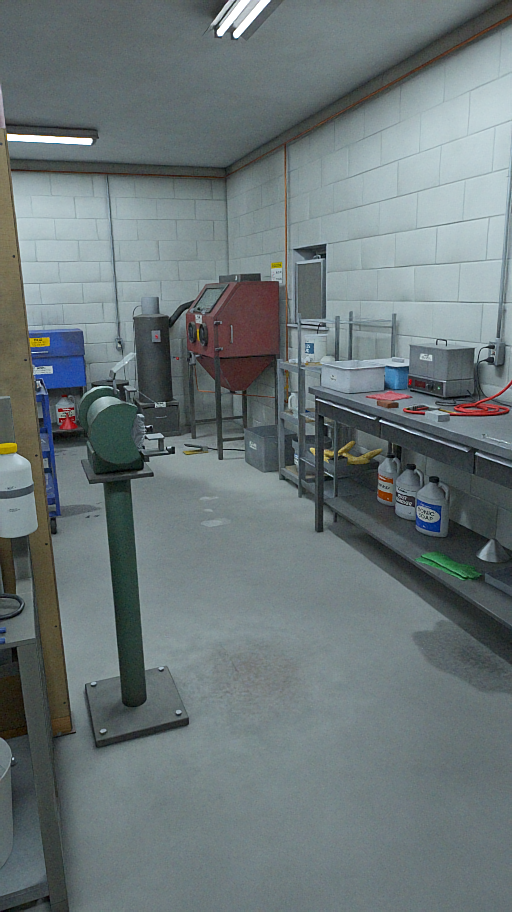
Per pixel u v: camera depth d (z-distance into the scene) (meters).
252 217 5.949
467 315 3.265
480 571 2.823
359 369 3.366
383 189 3.861
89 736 2.126
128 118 4.567
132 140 5.231
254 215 5.898
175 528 3.972
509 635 2.669
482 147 3.035
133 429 1.856
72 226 6.132
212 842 1.705
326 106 4.394
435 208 3.415
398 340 3.883
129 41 3.168
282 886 1.575
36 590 1.992
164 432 6.461
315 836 1.716
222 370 5.487
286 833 1.728
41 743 1.396
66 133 4.785
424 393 3.342
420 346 3.270
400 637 2.676
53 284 6.193
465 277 3.249
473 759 1.979
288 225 5.217
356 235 4.216
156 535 3.865
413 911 1.503
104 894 1.566
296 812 1.796
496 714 2.183
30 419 1.867
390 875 1.597
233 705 2.265
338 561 3.433
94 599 3.077
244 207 6.117
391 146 3.733
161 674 2.409
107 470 1.948
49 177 5.968
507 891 1.547
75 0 2.710
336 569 3.336
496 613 2.460
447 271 3.378
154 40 3.163
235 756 2.017
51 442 3.774
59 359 5.864
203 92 4.013
